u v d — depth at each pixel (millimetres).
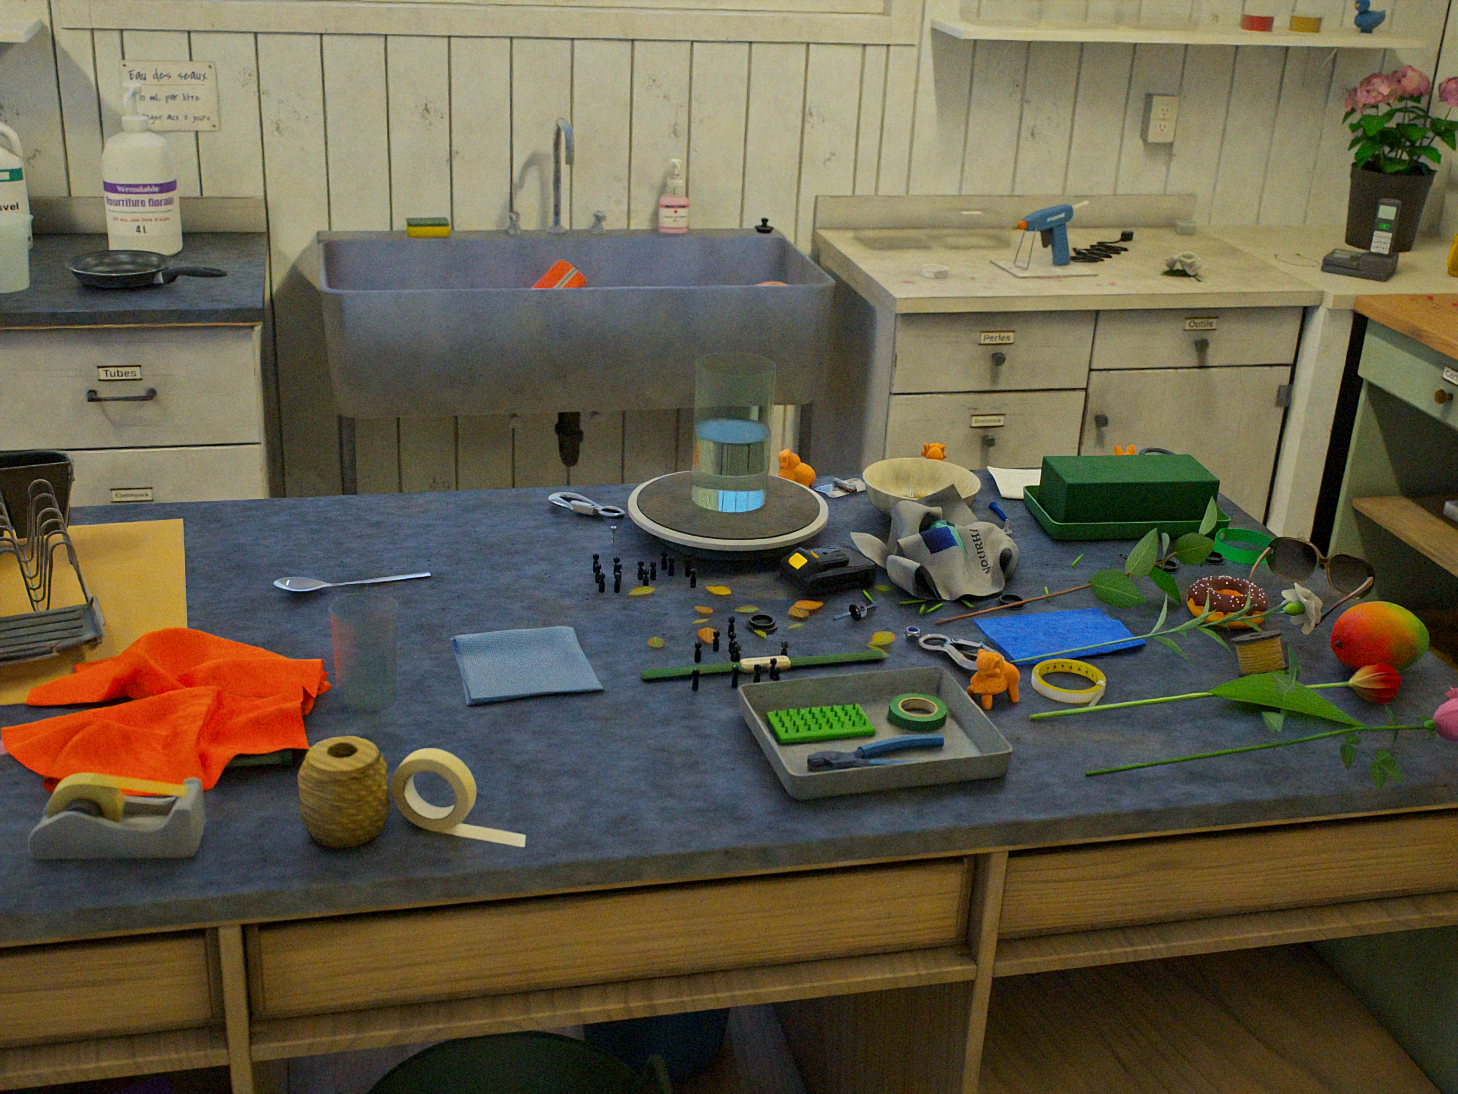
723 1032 2525
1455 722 1827
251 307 3300
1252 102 4319
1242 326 3855
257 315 3307
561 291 3536
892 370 3711
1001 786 1782
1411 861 1914
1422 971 2119
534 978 1700
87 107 3695
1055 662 2022
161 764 1739
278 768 1747
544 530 2353
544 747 1811
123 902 1526
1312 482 4013
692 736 1848
